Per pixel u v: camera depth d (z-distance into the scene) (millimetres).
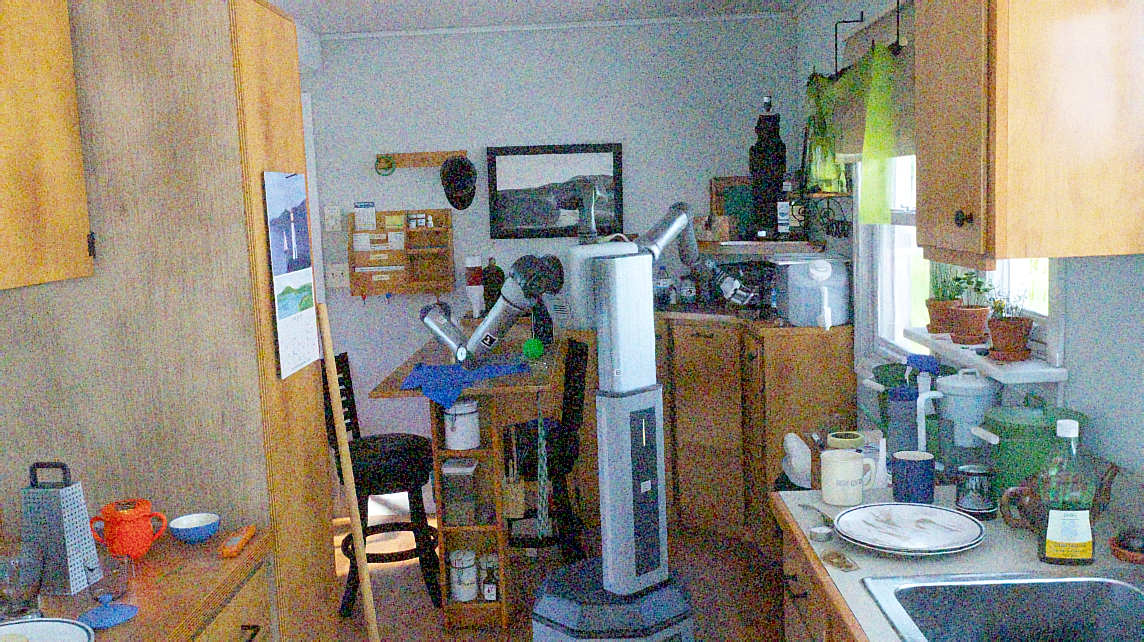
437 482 3631
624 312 3199
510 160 4865
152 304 2047
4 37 1737
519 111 4886
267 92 2136
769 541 4011
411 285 4882
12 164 1746
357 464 3837
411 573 4305
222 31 1978
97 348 2060
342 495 5134
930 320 2723
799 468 3363
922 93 1988
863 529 1866
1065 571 1655
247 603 1939
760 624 3650
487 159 4884
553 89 4869
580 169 4863
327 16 4422
